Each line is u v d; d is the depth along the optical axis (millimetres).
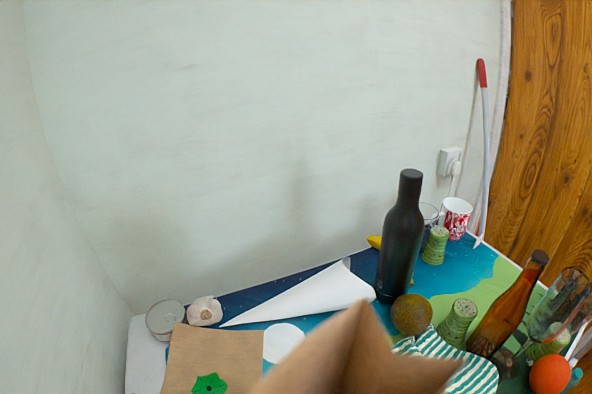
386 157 661
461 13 550
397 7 486
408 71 573
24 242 238
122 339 450
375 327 153
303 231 660
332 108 544
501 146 859
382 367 145
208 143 476
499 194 918
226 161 506
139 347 381
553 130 626
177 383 325
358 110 570
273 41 436
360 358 185
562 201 642
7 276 184
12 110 230
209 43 396
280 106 500
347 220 703
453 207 633
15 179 237
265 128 508
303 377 163
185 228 531
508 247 909
